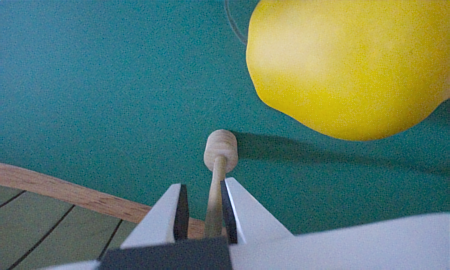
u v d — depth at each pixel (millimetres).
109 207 196
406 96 87
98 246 440
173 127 175
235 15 152
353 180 188
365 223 201
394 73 83
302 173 186
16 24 153
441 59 83
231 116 172
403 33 79
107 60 160
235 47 158
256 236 57
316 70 91
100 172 186
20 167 186
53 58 159
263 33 102
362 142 179
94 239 450
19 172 186
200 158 182
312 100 99
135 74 163
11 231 416
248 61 111
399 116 93
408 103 89
